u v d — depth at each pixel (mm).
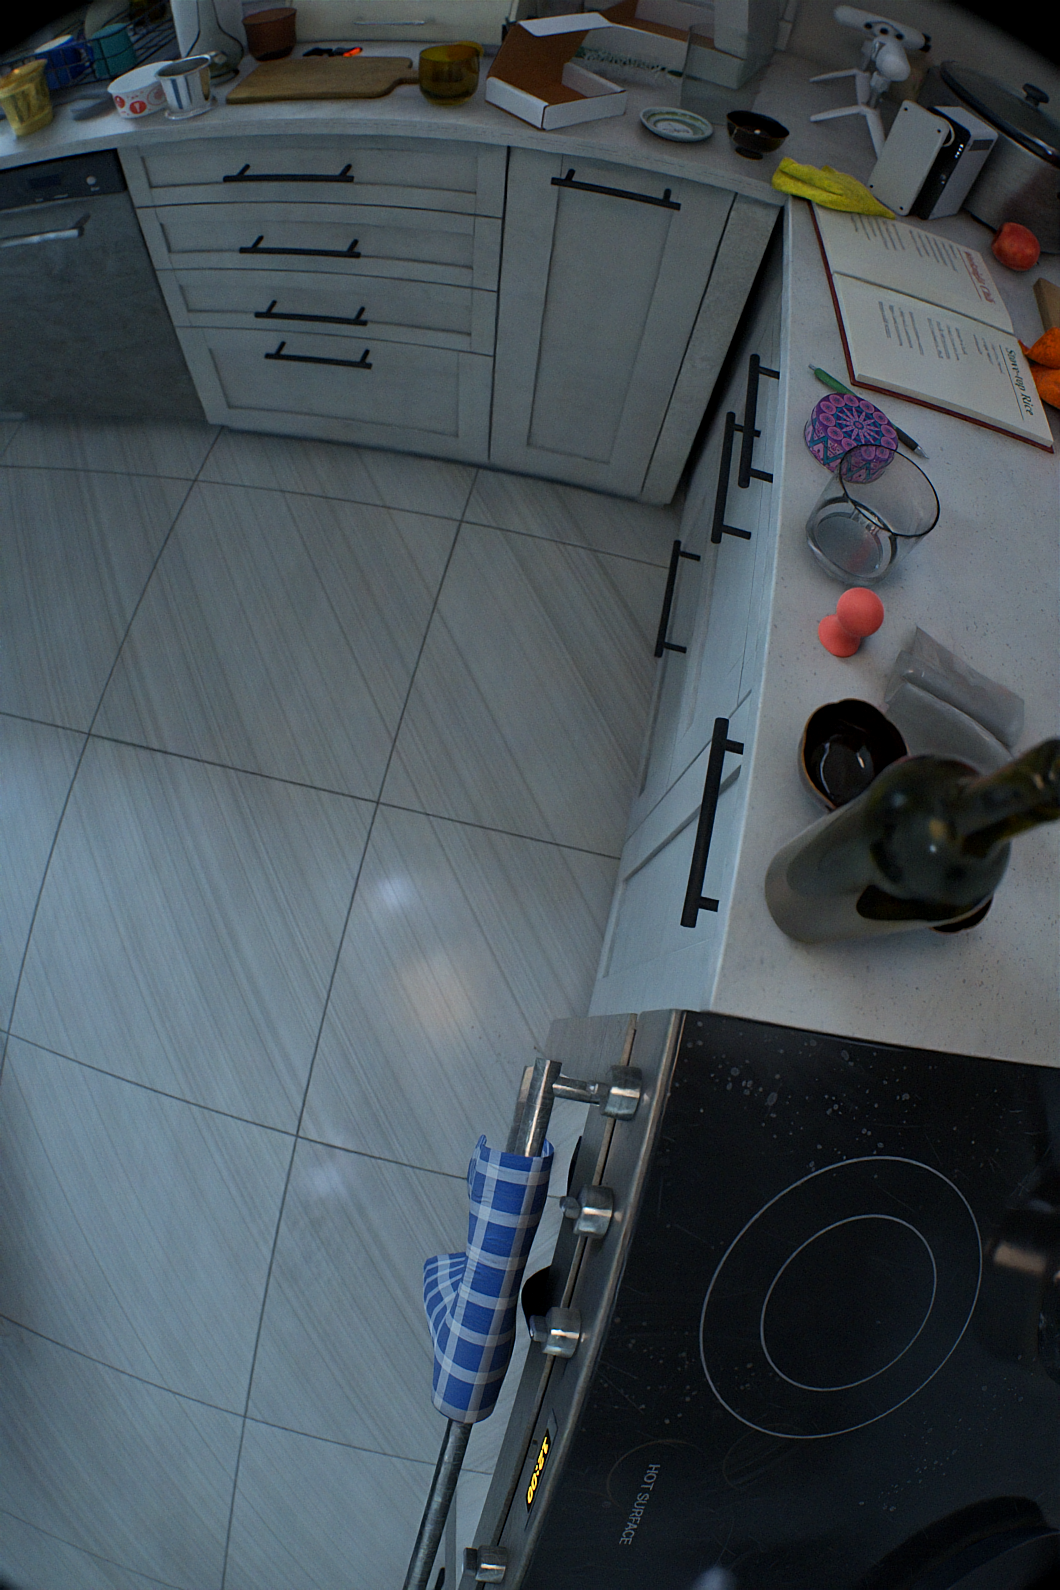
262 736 1509
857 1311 491
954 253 751
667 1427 465
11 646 1522
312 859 1464
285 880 1452
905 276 719
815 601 615
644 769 1359
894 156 705
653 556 1649
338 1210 1322
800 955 550
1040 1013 550
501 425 1432
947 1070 536
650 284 1035
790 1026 540
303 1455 1191
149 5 804
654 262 990
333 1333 1264
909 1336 486
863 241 731
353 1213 1323
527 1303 1082
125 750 1488
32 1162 1289
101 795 1464
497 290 1106
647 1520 443
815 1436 464
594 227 948
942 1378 477
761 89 855
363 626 1572
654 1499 448
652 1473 454
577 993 1439
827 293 715
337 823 1481
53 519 1599
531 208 925
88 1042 1356
